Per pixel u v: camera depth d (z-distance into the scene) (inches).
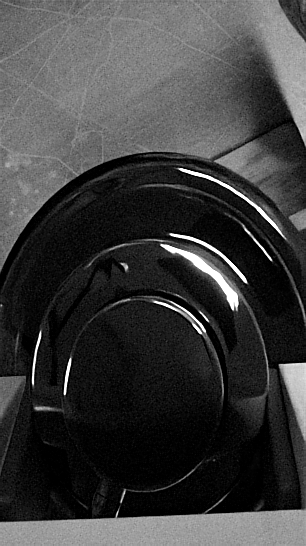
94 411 5.46
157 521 3.85
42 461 6.50
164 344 5.44
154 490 5.45
